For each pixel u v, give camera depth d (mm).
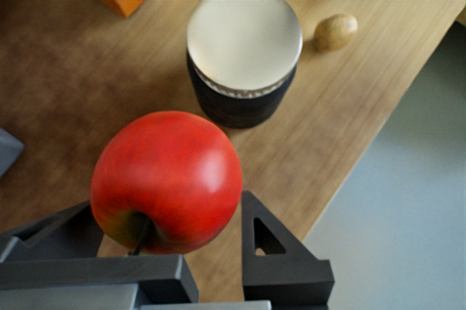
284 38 229
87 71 338
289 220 323
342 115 344
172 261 75
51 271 76
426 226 1233
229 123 307
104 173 102
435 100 1320
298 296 100
